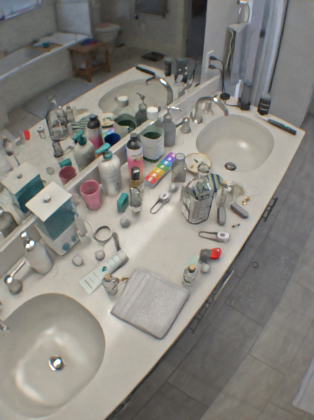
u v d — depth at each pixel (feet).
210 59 4.075
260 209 3.273
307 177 7.689
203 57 3.963
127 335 2.423
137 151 3.078
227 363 4.777
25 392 2.410
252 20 6.184
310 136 8.934
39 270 2.690
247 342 5.015
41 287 2.679
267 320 5.274
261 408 4.128
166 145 3.864
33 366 2.651
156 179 3.425
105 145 2.896
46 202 2.487
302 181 7.584
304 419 3.809
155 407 4.274
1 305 2.503
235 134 4.731
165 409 4.248
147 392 4.462
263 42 6.628
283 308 5.405
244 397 4.316
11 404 2.030
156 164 3.695
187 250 2.957
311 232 6.537
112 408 1.992
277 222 6.729
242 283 5.798
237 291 5.693
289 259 6.104
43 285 2.693
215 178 3.535
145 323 2.427
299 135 4.189
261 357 4.798
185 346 5.023
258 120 4.366
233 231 3.092
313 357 4.656
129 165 3.278
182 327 2.471
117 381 2.154
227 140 4.786
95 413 1.952
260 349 4.903
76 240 2.942
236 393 4.383
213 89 4.709
